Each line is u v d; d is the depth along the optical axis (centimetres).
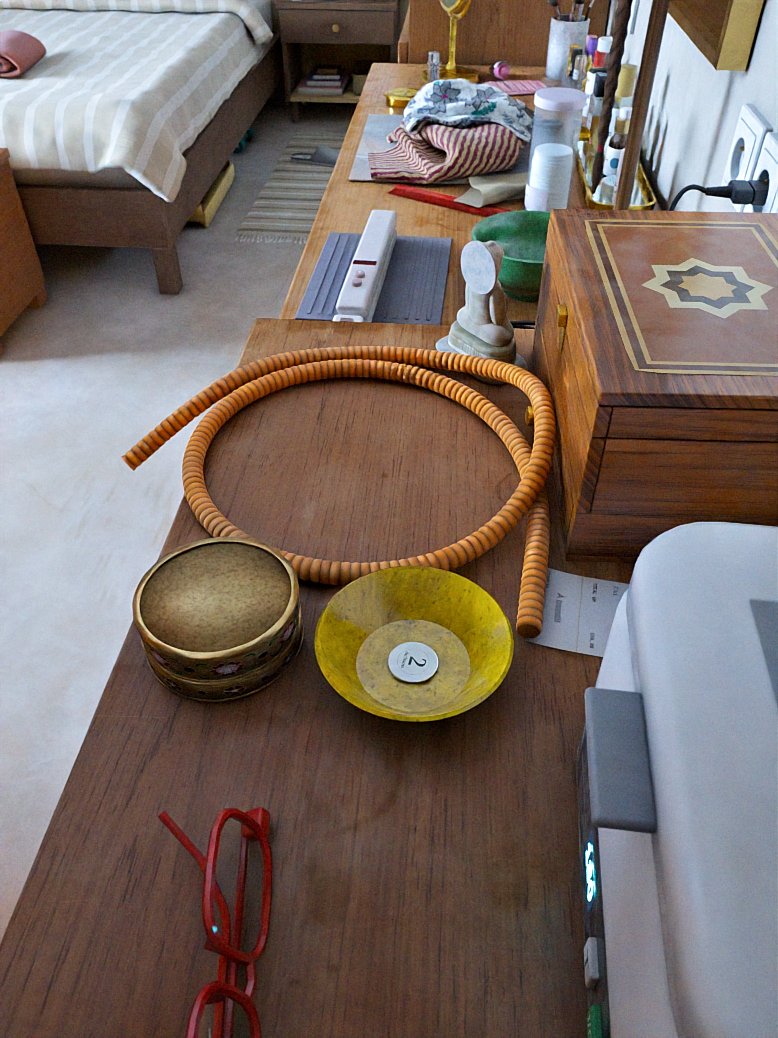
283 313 89.9
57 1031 30.3
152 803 37.1
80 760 38.7
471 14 164.2
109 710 40.8
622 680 28.9
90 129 222.7
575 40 155.8
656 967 21.8
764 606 27.4
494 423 57.3
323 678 42.3
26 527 175.4
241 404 59.5
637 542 47.4
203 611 41.0
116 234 243.0
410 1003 31.1
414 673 41.6
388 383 63.1
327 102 408.9
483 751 39.2
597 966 28.5
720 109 90.5
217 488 53.7
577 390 46.5
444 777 38.1
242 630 40.1
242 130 320.6
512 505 49.1
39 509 179.7
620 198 97.0
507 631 41.0
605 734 25.4
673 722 24.0
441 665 42.2
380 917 33.4
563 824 36.4
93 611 157.7
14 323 241.3
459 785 37.8
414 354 63.8
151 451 60.1
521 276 86.4
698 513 45.7
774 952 19.3
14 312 232.2
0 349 226.8
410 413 60.1
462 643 43.3
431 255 100.4
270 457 56.1
